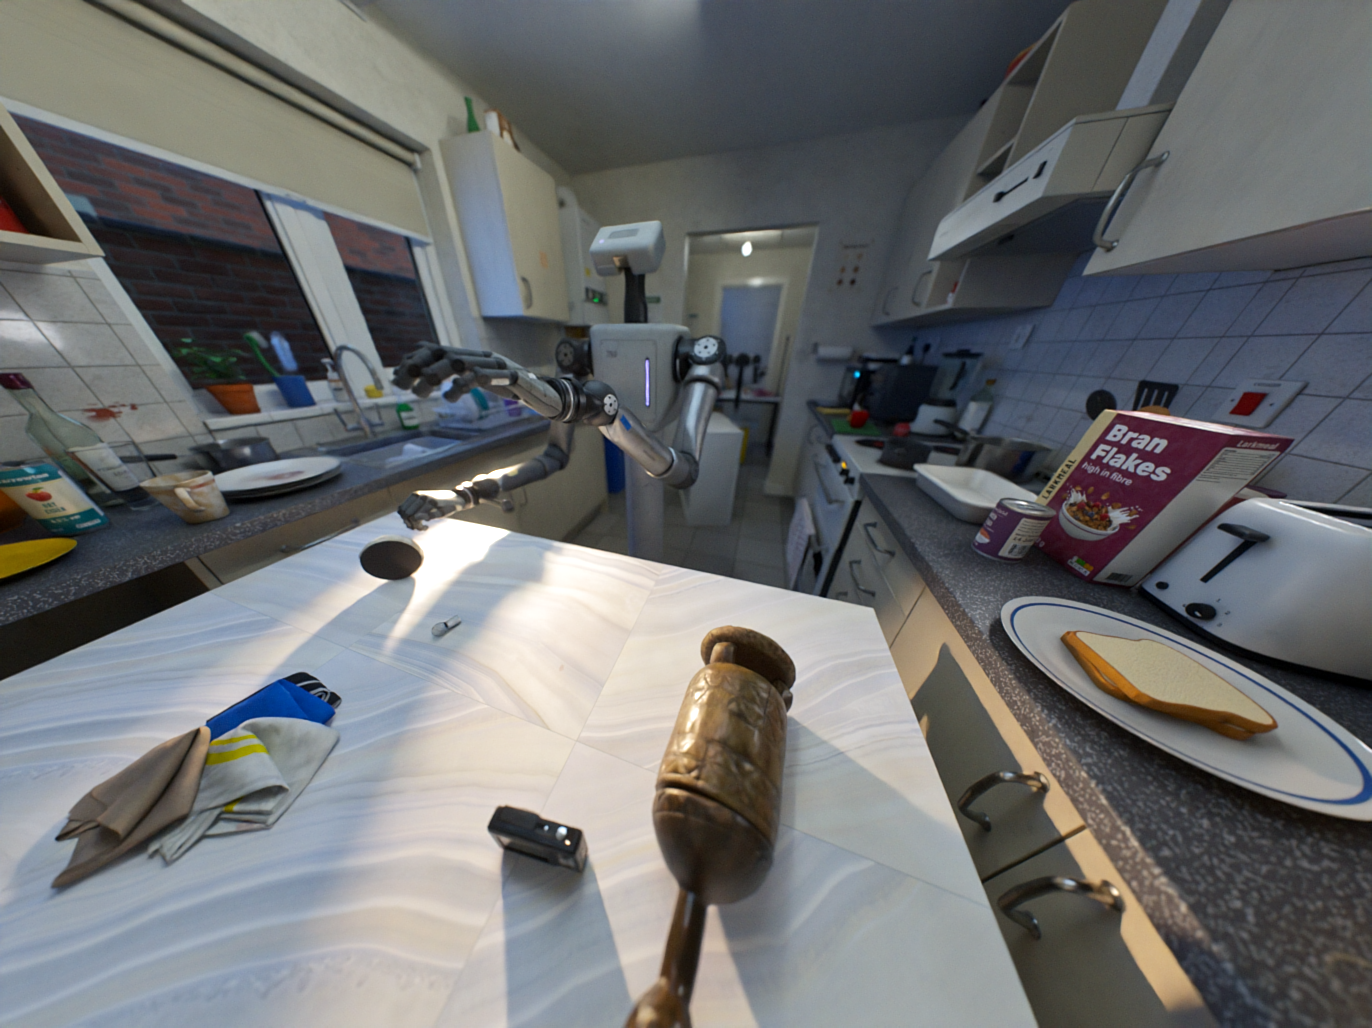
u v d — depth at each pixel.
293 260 1.207
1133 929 0.277
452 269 1.699
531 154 2.003
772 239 3.314
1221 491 0.441
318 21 1.073
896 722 0.423
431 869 0.299
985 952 0.261
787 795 0.352
